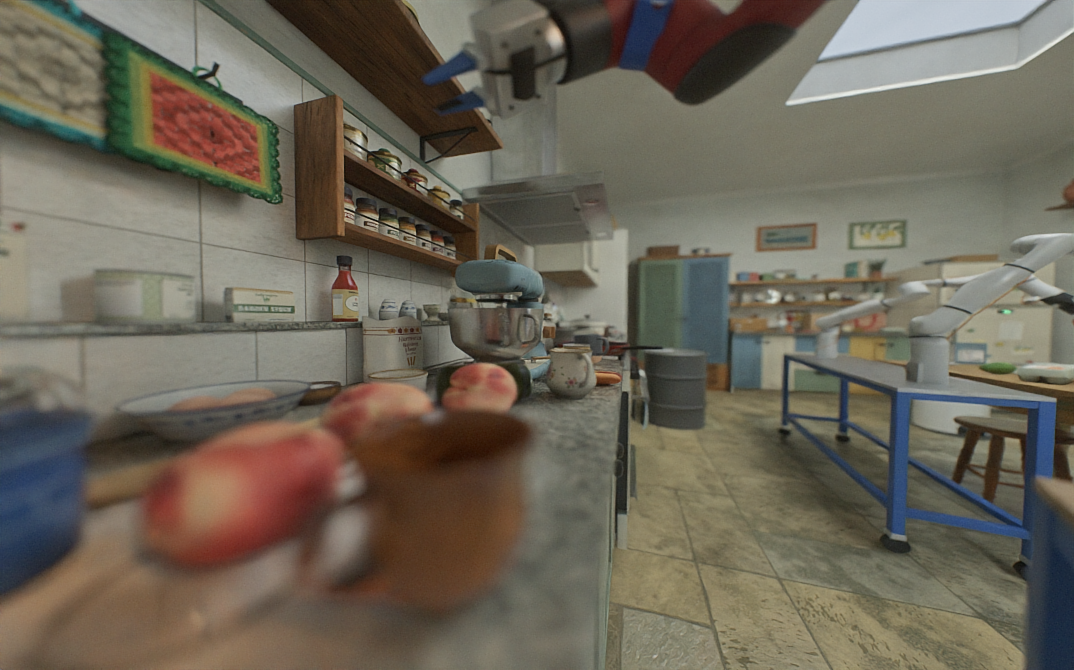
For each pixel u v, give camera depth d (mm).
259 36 510
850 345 3129
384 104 782
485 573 126
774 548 1112
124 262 381
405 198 761
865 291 3523
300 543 103
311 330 531
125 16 379
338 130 544
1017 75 1996
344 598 109
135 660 116
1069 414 1045
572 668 114
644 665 734
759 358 3350
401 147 828
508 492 134
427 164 958
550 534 185
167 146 382
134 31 386
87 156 354
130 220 385
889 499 1106
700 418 2341
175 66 392
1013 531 980
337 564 162
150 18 399
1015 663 741
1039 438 954
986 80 2038
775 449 1964
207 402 333
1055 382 1113
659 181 3538
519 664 115
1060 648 241
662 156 2997
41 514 147
